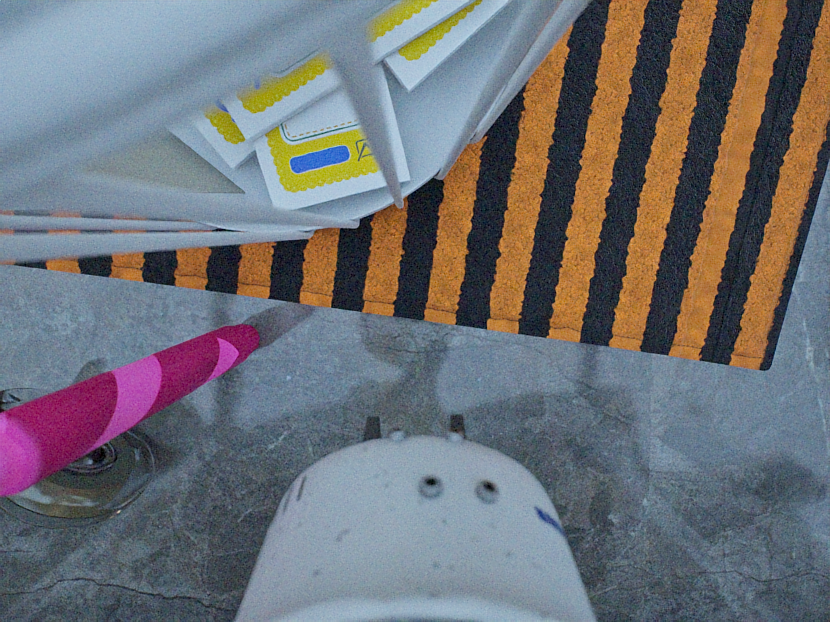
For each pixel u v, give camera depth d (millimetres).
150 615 307
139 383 160
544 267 271
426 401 287
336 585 75
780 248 269
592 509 296
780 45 254
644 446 290
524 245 269
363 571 76
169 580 304
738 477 293
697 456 291
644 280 272
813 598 305
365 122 51
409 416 288
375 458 103
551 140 261
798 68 255
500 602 60
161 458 292
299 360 283
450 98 251
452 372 284
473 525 86
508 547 83
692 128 260
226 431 289
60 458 123
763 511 296
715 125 260
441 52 216
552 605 75
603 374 284
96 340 282
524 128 260
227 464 293
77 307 279
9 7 217
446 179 264
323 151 230
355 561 79
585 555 301
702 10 251
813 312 278
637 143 261
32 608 307
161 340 282
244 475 294
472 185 264
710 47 254
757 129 260
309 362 283
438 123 252
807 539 299
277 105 214
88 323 280
